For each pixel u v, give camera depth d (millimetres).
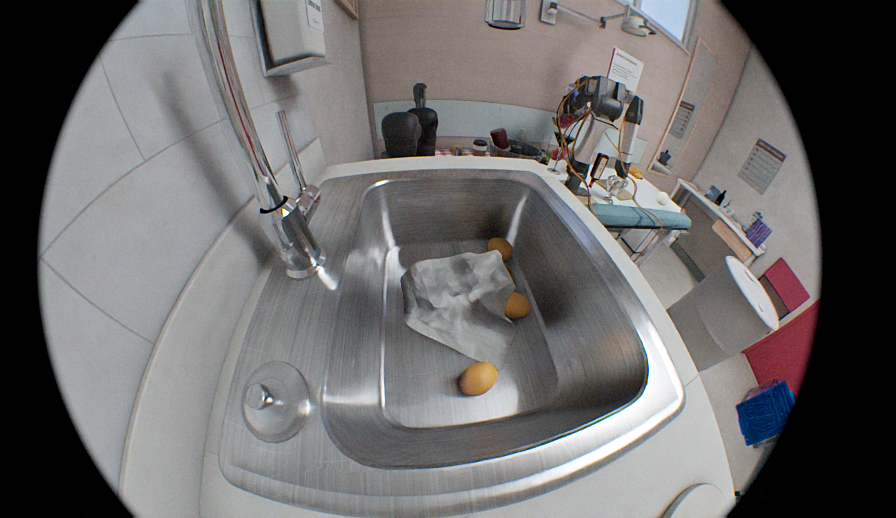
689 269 1321
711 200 895
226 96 77
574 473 83
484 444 132
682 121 762
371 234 341
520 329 320
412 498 83
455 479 92
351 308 218
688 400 93
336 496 80
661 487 53
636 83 683
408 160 417
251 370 133
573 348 246
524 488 83
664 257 1454
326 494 80
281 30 139
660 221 696
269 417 105
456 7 531
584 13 463
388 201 375
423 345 307
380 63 716
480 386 229
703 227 1124
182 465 52
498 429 181
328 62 220
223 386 120
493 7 64
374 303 310
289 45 158
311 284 198
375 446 136
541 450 100
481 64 744
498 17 68
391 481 91
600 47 584
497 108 911
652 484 58
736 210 729
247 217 189
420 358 293
